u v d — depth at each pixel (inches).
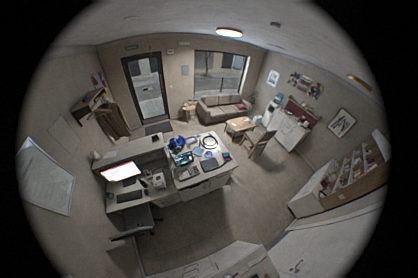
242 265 28.70
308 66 68.18
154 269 45.22
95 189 40.10
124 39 51.34
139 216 51.67
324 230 29.85
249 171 96.67
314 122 86.50
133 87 90.40
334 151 71.81
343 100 50.87
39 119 14.02
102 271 20.09
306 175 95.55
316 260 19.10
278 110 110.16
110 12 12.00
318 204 47.52
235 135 118.17
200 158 59.45
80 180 31.61
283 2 8.44
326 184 54.61
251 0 11.71
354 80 22.62
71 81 28.43
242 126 110.89
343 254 11.97
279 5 10.04
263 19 20.76
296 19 12.60
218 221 69.20
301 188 85.68
